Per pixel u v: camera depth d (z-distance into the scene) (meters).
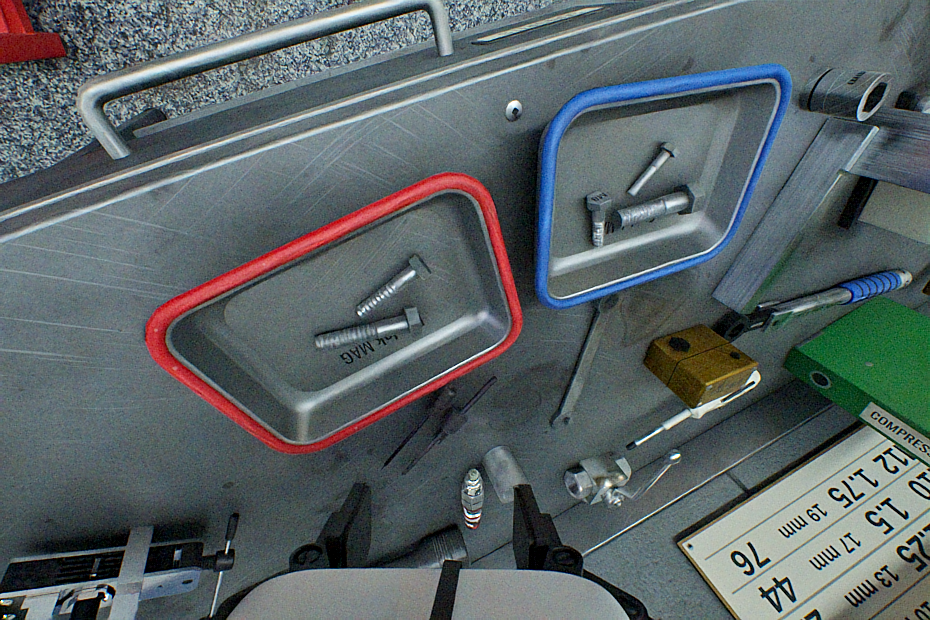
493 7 0.929
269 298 0.184
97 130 0.212
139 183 0.152
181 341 0.160
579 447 0.450
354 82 0.250
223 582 0.326
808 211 0.298
